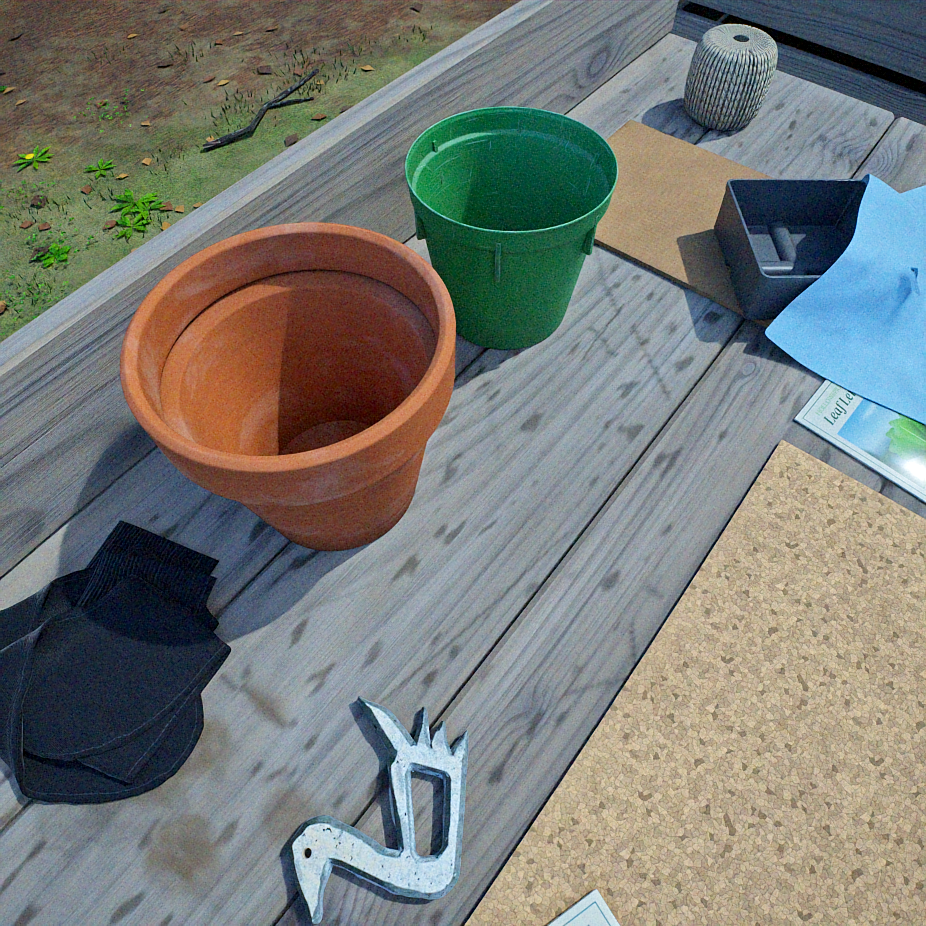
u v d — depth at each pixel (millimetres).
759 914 297
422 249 541
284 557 399
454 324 307
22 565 399
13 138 2137
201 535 409
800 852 309
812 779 326
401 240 537
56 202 1944
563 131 438
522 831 320
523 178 473
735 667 356
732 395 458
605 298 508
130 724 335
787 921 295
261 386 396
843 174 587
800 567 386
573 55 591
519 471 428
